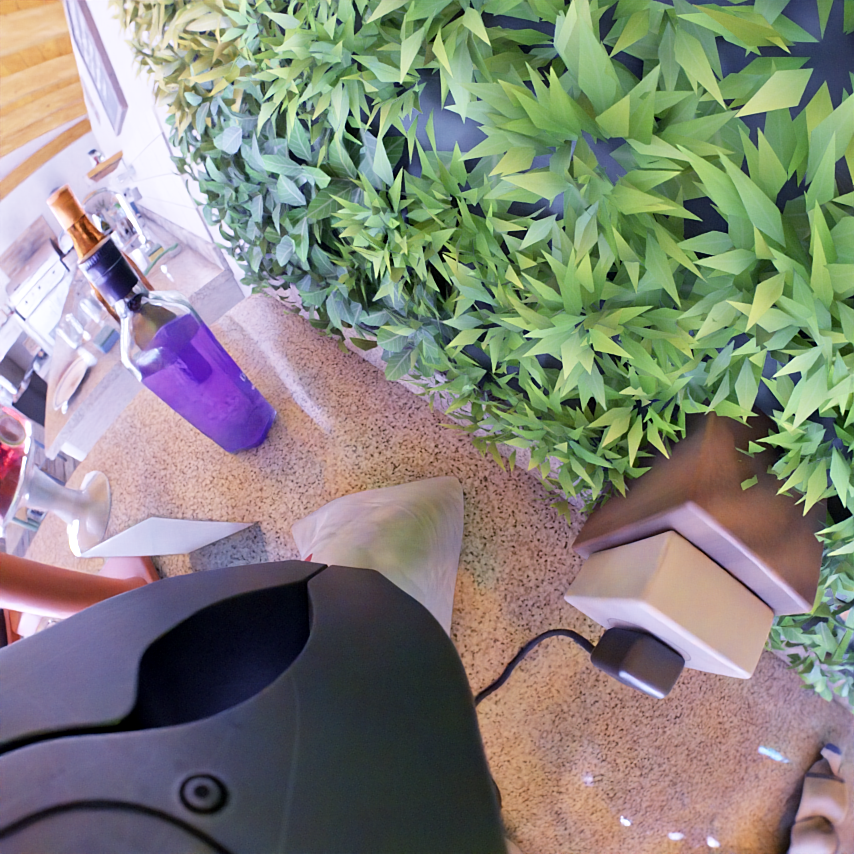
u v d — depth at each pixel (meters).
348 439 0.333
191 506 0.297
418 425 0.338
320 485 0.308
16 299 1.299
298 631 0.063
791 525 0.072
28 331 1.575
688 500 0.086
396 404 0.352
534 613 0.238
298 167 0.154
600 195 0.073
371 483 0.307
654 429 0.126
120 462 0.328
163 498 0.301
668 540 0.095
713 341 0.071
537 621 0.234
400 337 0.206
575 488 0.189
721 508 0.081
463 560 0.267
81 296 0.762
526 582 0.253
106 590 0.168
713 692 0.162
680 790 0.106
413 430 0.335
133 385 0.564
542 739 0.176
